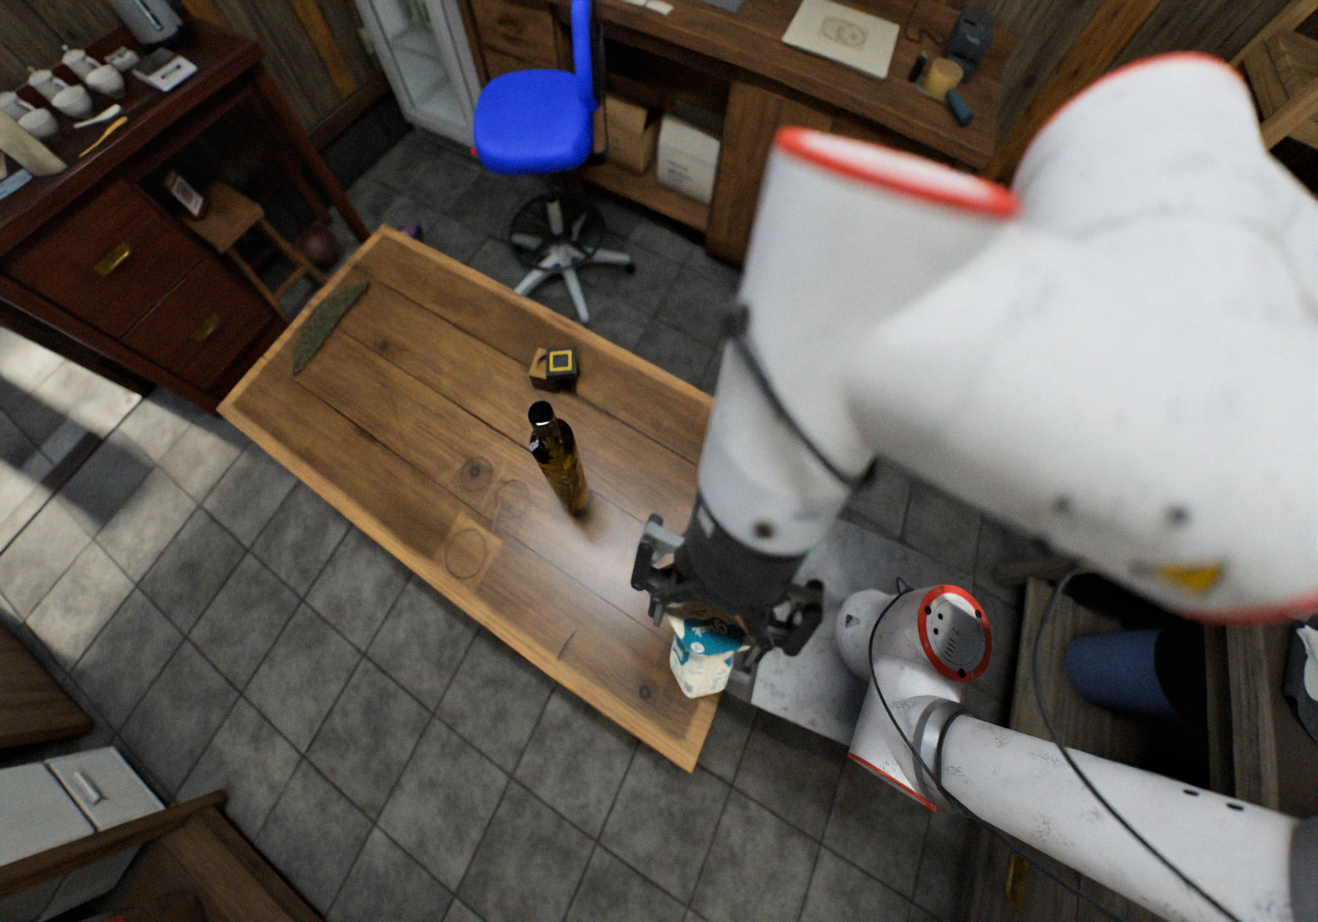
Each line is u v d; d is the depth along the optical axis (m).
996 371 0.098
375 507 0.686
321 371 0.776
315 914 0.996
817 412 0.132
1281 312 0.084
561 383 0.779
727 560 0.203
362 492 0.694
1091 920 0.748
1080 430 0.093
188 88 1.083
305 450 0.717
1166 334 0.085
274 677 1.235
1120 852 0.260
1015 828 0.336
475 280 0.863
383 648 1.283
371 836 1.106
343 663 1.261
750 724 1.246
